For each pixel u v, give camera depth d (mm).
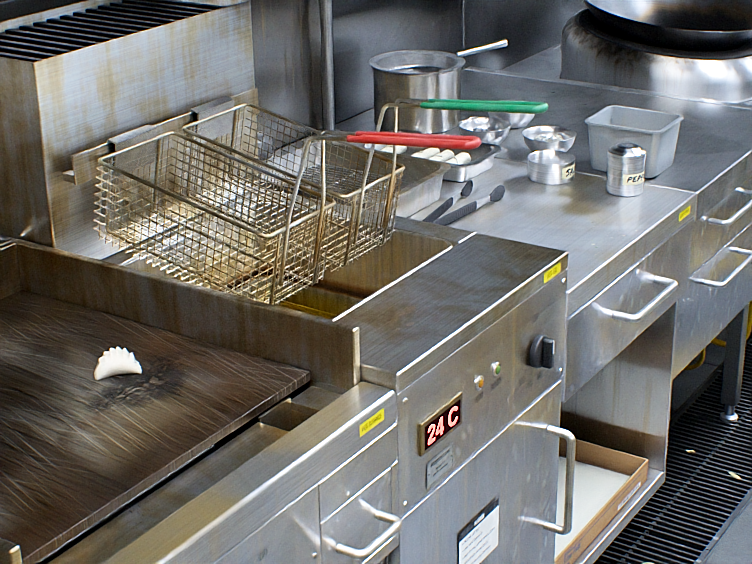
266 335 1852
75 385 1801
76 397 1770
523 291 2039
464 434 1970
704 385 3620
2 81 1995
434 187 2550
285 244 1950
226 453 1676
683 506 3085
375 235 2274
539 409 2184
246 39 2339
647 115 2760
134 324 1974
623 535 2990
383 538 1741
